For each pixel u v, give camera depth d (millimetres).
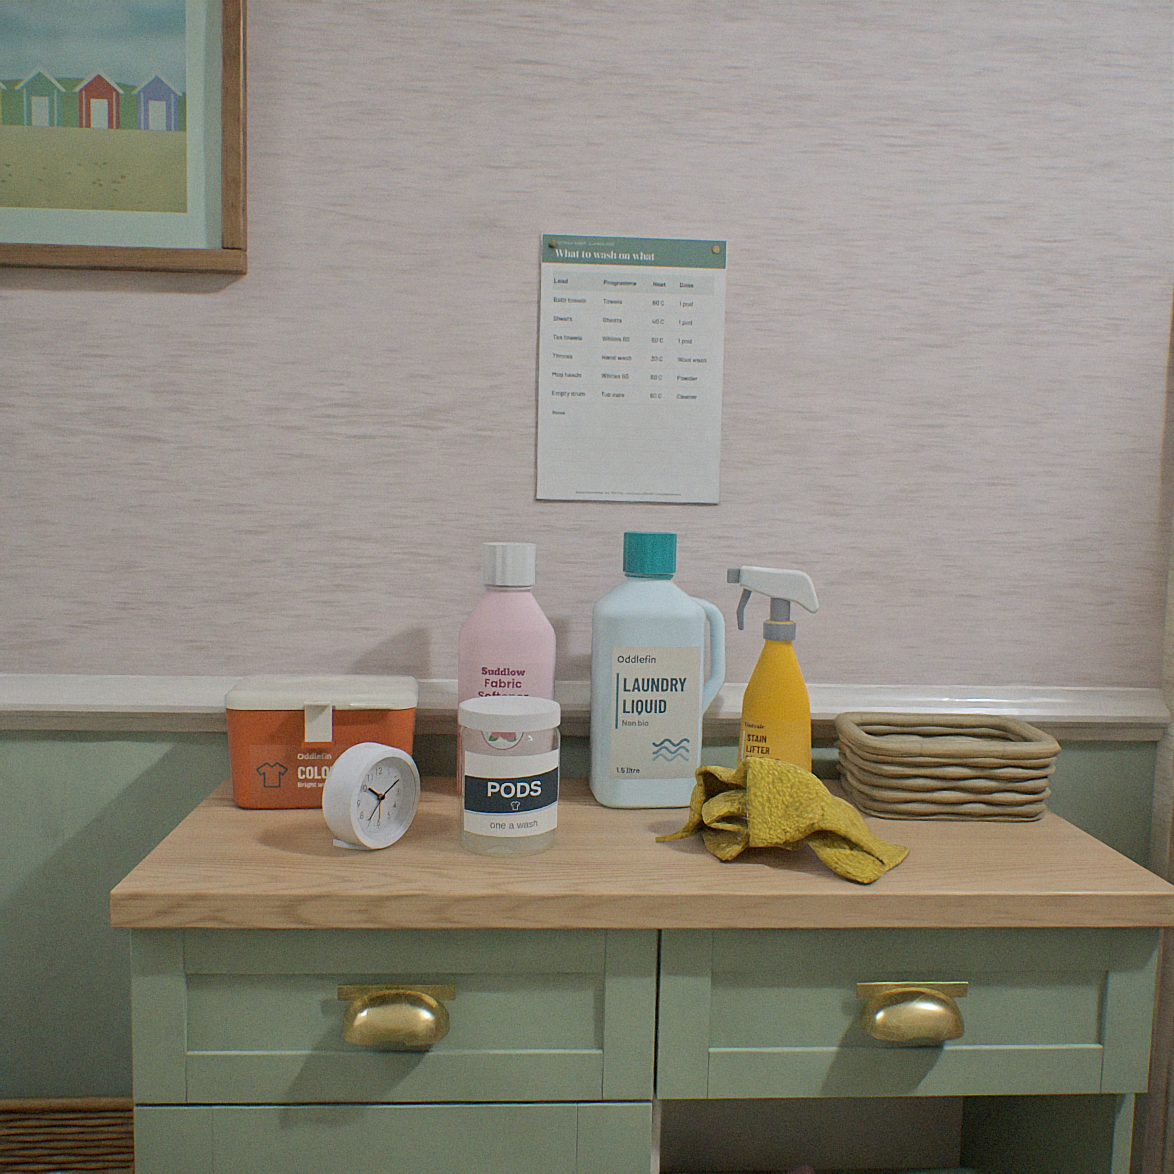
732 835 1026
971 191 1276
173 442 1250
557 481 1275
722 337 1271
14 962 1292
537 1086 948
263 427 1254
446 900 911
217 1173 939
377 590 1278
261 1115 937
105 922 1294
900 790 1138
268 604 1272
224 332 1243
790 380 1284
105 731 1275
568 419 1269
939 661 1324
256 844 1019
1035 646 1329
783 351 1280
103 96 1204
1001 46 1264
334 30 1221
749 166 1260
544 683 1175
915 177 1271
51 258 1203
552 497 1276
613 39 1239
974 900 937
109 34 1198
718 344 1272
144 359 1240
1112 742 1345
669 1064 953
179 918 899
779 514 1297
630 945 942
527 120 1241
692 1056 954
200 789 1287
